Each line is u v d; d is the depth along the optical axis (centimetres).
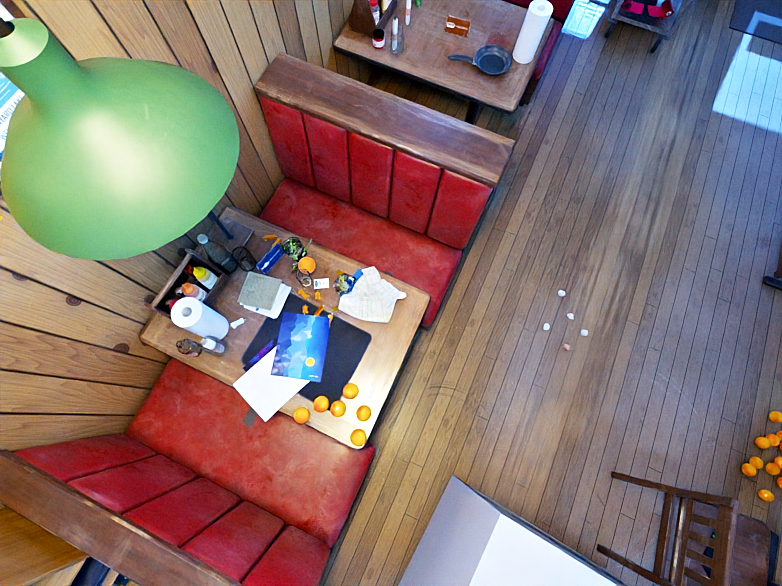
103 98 52.3
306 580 143.8
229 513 165.4
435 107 309.6
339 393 171.7
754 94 315.5
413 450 235.4
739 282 268.3
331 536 182.9
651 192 288.4
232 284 186.6
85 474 146.7
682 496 183.8
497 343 254.8
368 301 181.8
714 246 276.0
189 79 63.8
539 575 129.8
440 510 212.5
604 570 196.4
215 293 180.8
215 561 130.8
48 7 98.0
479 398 244.5
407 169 182.8
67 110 50.2
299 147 204.4
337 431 167.5
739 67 323.6
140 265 163.2
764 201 286.9
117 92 54.0
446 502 209.5
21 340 127.9
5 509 149.0
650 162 296.0
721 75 321.0
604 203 285.5
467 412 242.0
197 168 58.7
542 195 287.1
